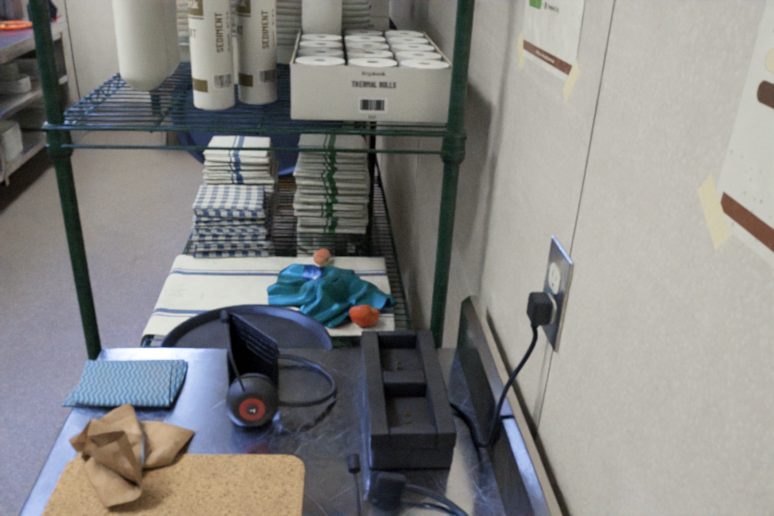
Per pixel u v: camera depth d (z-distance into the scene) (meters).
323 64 1.018
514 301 0.943
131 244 3.451
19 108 3.842
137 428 0.875
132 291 3.026
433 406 0.895
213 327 1.478
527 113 0.886
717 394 0.448
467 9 0.938
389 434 0.844
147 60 1.136
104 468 0.807
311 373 1.047
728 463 0.433
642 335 0.558
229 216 1.862
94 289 3.025
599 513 0.640
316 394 1.002
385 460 0.860
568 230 0.728
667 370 0.516
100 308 2.884
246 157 2.054
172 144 4.966
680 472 0.494
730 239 0.435
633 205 0.577
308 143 2.008
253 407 0.901
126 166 4.498
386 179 2.949
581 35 0.696
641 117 0.562
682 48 0.495
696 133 0.477
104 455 0.784
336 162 2.004
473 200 1.210
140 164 4.545
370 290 1.745
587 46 0.680
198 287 1.751
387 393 0.944
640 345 0.562
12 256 3.271
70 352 2.586
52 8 4.790
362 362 1.010
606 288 0.632
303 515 0.795
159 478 0.830
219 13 1.005
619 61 0.604
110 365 1.020
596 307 0.656
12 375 2.437
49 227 3.589
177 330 1.437
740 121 0.423
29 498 0.793
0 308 2.841
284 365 1.062
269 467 0.857
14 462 2.051
